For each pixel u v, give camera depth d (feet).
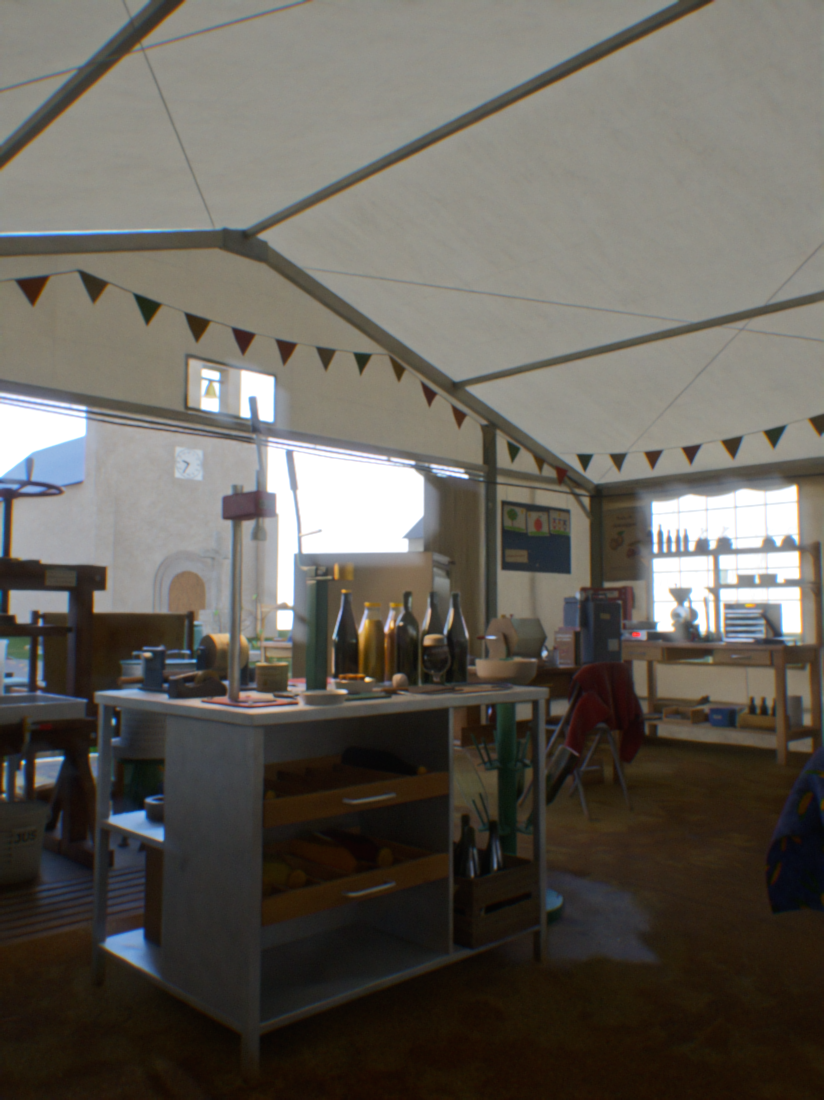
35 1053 7.201
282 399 20.717
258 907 6.858
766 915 10.599
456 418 23.647
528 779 19.493
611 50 13.267
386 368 23.004
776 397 21.442
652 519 27.298
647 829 14.903
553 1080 6.802
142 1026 7.681
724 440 22.616
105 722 8.675
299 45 11.149
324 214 18.903
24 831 11.786
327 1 10.235
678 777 19.788
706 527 26.078
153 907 8.535
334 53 11.617
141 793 16.153
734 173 15.201
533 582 26.669
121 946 8.440
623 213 16.724
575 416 24.720
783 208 15.709
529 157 15.972
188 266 19.178
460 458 24.748
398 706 7.910
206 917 7.236
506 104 14.669
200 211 17.891
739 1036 7.527
